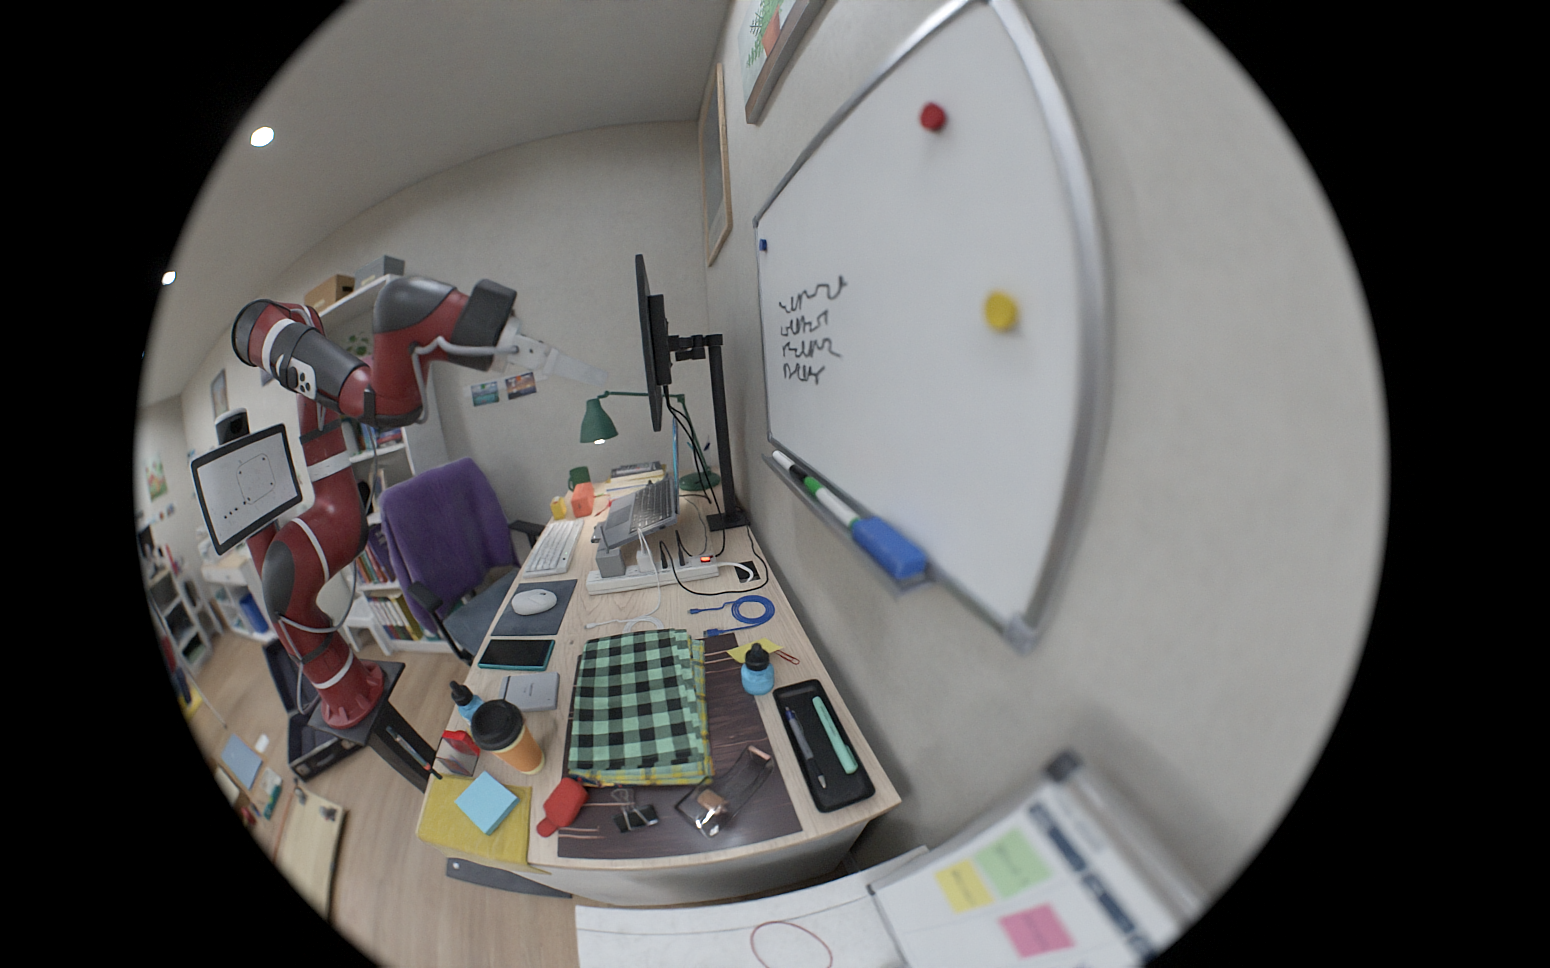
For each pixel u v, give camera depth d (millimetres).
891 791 294
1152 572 97
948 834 223
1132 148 51
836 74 225
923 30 98
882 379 303
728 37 487
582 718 390
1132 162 56
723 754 371
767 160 476
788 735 382
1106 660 116
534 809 249
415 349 248
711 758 362
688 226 1264
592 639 567
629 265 1257
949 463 236
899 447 296
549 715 405
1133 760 75
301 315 189
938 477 250
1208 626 59
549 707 412
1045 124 81
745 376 898
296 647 179
